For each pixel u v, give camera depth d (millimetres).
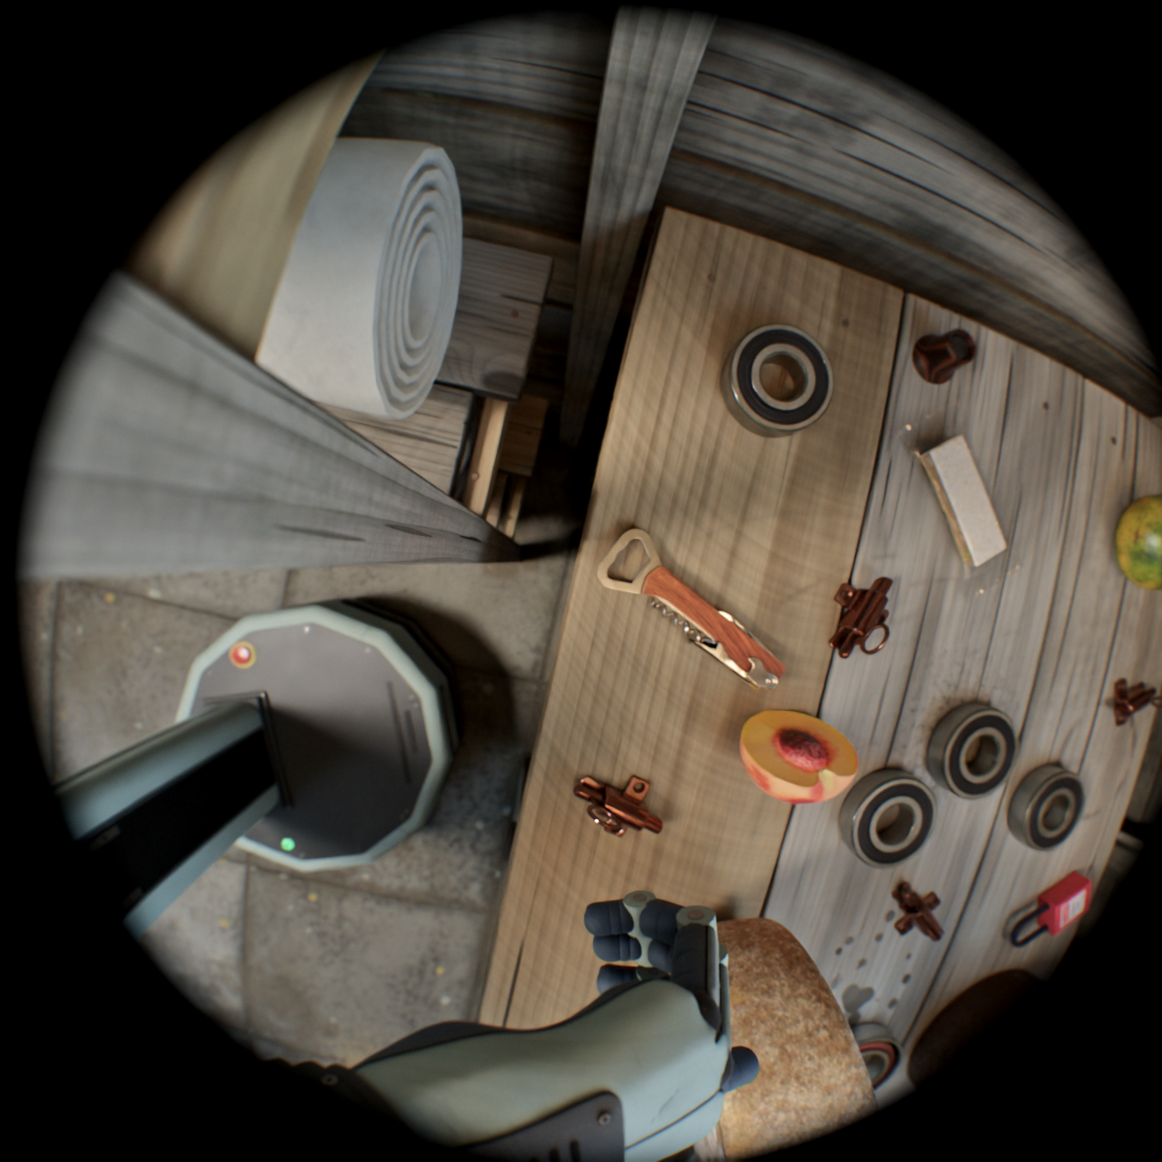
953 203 304
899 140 266
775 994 222
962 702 370
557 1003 343
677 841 347
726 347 333
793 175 328
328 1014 1163
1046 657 380
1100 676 389
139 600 1062
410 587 1140
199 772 675
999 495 366
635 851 344
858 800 346
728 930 279
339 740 902
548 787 334
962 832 378
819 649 352
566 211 422
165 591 1070
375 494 142
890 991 380
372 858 924
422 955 1186
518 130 329
